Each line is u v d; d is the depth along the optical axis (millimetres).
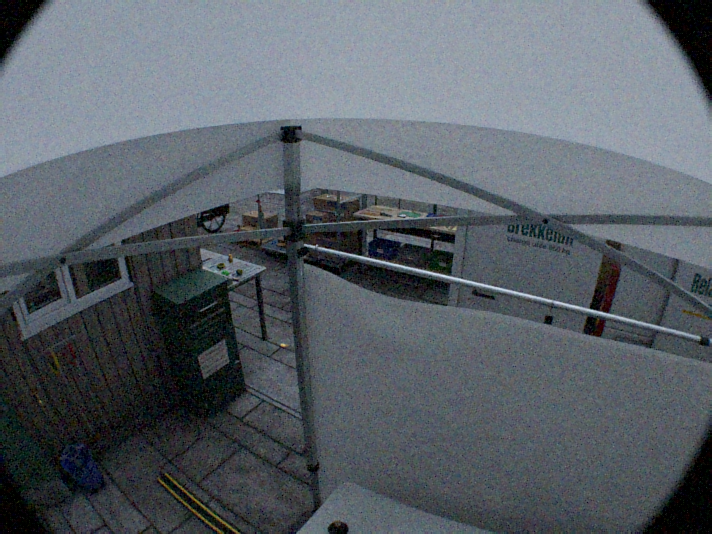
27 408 1529
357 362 1351
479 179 885
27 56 231
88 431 2000
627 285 1557
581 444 939
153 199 748
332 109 976
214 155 909
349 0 474
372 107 903
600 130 605
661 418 741
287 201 1169
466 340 1088
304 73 781
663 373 722
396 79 719
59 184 553
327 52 664
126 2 274
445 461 1289
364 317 1269
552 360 930
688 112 357
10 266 448
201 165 881
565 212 787
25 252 508
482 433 1146
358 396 1406
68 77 337
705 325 1214
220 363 2712
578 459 957
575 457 963
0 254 451
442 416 1238
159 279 2494
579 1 295
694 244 585
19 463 1270
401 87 751
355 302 1256
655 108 418
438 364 1187
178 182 798
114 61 379
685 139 436
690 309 1271
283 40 583
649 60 317
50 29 223
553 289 1850
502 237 1930
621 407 829
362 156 986
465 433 1194
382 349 1293
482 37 479
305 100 947
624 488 859
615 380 826
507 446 1096
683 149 472
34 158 467
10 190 449
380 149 1002
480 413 1133
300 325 1331
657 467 763
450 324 1083
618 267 1594
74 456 1832
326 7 504
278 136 1057
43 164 507
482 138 842
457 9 428
